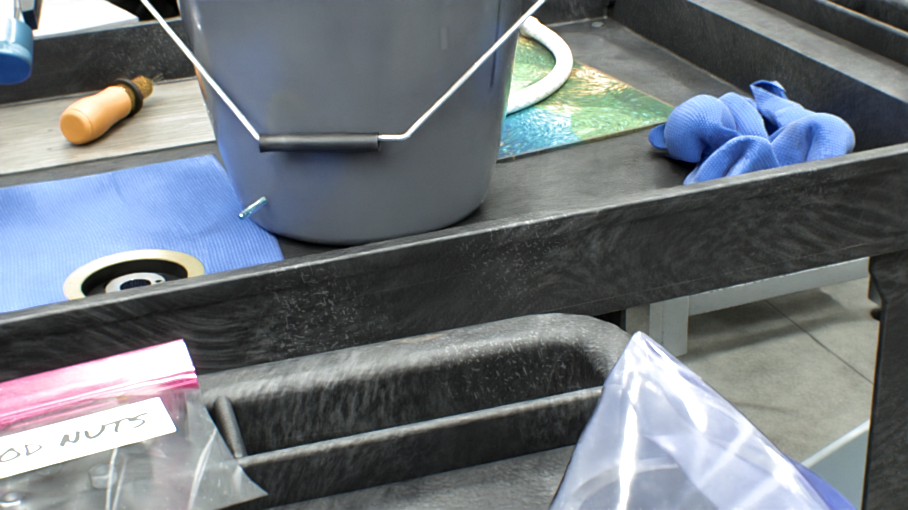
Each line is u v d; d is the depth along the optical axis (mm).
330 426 774
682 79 1405
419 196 1042
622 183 1162
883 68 1299
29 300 1005
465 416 719
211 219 1125
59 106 1406
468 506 695
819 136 1112
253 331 901
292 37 959
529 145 1243
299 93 982
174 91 1434
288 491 702
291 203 1044
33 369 858
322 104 983
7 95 1419
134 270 1003
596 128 1276
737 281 1022
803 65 1253
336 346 927
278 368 771
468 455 726
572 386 802
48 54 1418
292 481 700
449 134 1024
